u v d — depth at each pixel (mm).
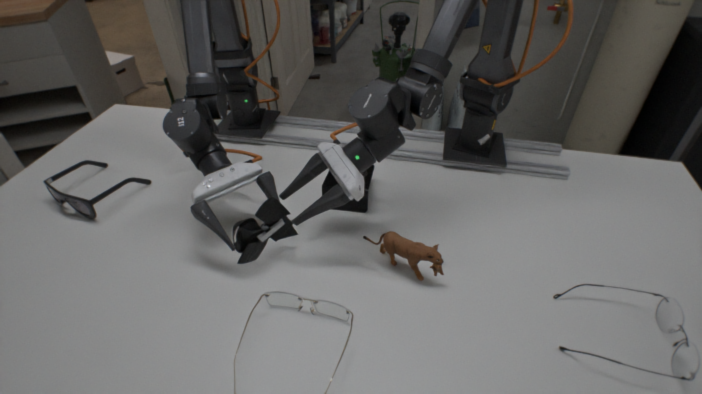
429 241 658
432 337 524
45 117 1947
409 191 760
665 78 1680
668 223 672
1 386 485
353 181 549
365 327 539
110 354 517
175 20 1944
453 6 548
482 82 717
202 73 641
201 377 491
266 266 627
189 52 637
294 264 629
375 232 678
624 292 567
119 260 645
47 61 1773
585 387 465
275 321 550
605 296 563
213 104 647
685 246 630
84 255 656
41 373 498
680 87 1561
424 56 558
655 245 634
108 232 697
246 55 806
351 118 2689
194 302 578
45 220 727
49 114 1944
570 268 605
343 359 505
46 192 793
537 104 2046
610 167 800
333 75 3255
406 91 550
